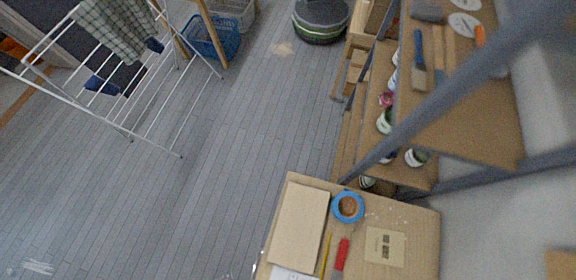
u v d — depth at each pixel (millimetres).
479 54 244
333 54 2151
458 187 629
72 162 1669
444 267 623
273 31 2282
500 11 654
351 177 866
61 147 1722
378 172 787
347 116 1724
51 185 1588
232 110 1876
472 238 553
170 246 1434
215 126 1813
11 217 1482
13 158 1676
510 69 566
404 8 662
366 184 1038
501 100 519
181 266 1385
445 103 320
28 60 2028
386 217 704
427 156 737
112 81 1401
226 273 1374
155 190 1589
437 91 327
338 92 1961
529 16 183
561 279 320
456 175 688
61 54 1894
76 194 1564
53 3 971
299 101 1918
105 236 1448
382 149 541
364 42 1286
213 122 1828
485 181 533
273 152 1723
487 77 254
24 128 1795
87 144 1736
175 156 1701
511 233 449
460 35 613
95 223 1482
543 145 429
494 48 221
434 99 330
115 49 945
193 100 1918
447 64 558
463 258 561
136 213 1518
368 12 1232
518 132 481
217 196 1579
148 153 1709
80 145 1732
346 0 2524
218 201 1565
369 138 842
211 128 1805
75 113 1861
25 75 2050
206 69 2064
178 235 1464
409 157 766
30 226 1460
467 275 532
